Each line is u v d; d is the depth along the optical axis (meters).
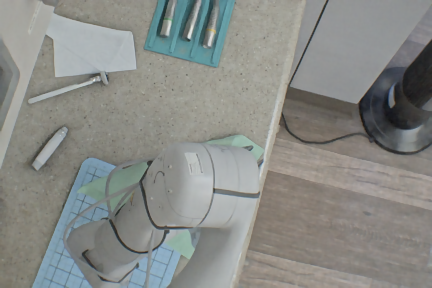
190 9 1.413
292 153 2.262
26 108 1.349
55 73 1.371
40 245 1.270
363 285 2.132
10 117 0.828
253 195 0.790
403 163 2.254
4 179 1.306
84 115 1.347
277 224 2.192
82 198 1.295
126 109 1.352
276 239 2.177
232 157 0.796
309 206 2.210
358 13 1.663
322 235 2.182
